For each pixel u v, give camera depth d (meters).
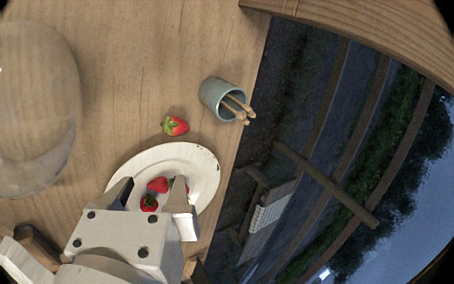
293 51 1.676
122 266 0.095
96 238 0.115
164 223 0.127
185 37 0.263
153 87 0.277
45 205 0.258
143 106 0.283
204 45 0.283
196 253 0.579
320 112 1.750
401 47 0.126
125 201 0.184
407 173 6.459
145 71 0.259
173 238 0.135
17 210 0.227
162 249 0.111
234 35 0.298
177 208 0.152
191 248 0.548
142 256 0.104
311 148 1.878
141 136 0.304
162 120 0.310
